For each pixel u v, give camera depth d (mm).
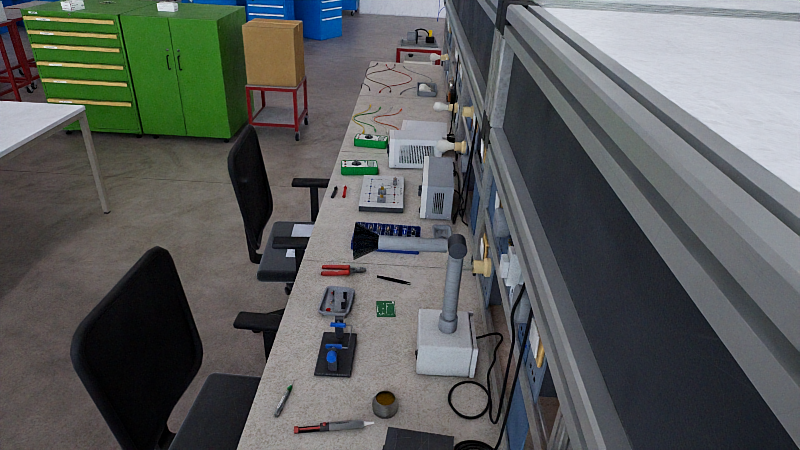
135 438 1380
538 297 319
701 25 422
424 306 1722
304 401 1363
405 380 1442
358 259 1940
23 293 2839
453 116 3274
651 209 177
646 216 180
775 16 487
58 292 2861
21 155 4362
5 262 3073
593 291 257
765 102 232
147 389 1436
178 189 3971
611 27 392
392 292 1779
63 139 4696
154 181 4067
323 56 7927
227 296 2900
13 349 2484
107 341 1272
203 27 4261
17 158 4308
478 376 1468
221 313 2775
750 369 123
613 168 211
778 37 389
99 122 4699
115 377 1301
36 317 2681
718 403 154
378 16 11391
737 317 129
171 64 4418
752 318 127
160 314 1502
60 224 3462
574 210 293
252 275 3078
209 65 4412
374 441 1269
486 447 1262
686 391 171
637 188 188
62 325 2640
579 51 319
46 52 4404
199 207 3747
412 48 5312
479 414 1345
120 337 1321
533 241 341
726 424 149
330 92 6333
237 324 1711
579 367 245
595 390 233
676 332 179
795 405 109
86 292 2872
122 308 1330
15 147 2706
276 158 4558
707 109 219
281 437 1267
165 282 1529
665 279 188
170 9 4462
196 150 4625
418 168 2678
